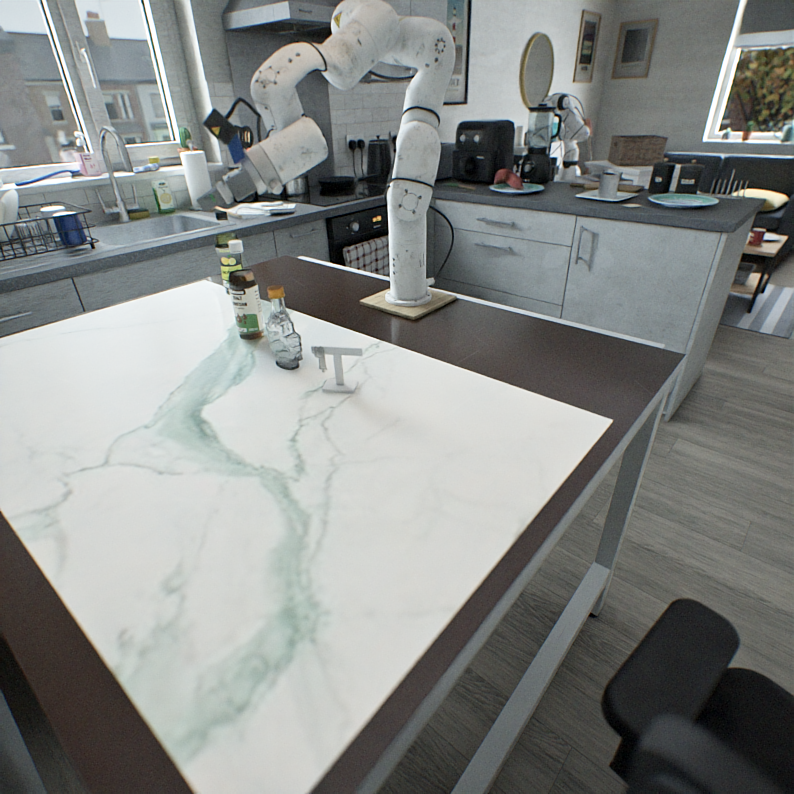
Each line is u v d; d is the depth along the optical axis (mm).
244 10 2097
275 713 447
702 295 2012
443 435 807
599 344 1087
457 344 1104
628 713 611
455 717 1235
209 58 2226
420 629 514
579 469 728
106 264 1620
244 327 1120
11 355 1107
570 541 1712
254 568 586
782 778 665
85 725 443
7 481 733
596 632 1421
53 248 1736
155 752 423
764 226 4127
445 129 3582
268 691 463
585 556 1655
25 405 919
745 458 2074
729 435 2214
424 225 1221
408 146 1042
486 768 949
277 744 425
